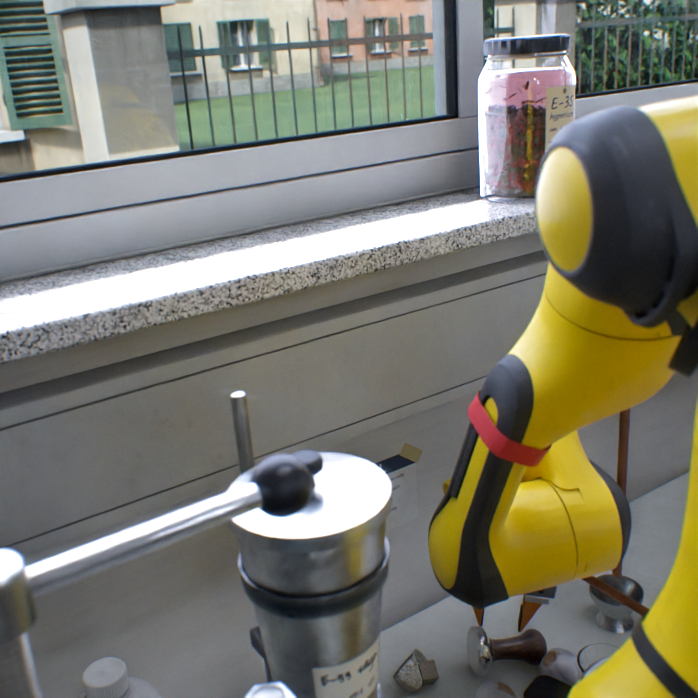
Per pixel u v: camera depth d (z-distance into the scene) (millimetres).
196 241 893
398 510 1106
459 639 1092
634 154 417
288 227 945
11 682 354
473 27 1040
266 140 927
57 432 770
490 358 1069
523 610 963
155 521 385
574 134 441
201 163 883
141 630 929
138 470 827
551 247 464
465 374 1051
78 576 364
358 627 569
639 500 1377
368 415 978
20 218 795
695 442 450
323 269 800
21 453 756
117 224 845
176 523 386
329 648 565
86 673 751
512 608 1143
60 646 877
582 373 598
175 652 962
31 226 799
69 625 877
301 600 541
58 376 804
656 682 462
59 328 671
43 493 777
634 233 415
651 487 1439
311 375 917
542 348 618
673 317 560
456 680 1023
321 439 947
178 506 915
